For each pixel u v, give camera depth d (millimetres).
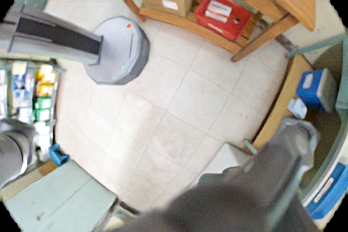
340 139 156
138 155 1171
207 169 993
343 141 132
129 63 766
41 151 1196
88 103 1181
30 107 816
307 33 401
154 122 1080
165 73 993
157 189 1217
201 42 900
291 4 134
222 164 810
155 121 1077
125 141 1169
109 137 1199
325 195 125
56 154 1327
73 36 502
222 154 902
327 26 199
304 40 479
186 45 925
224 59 893
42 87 938
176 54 951
